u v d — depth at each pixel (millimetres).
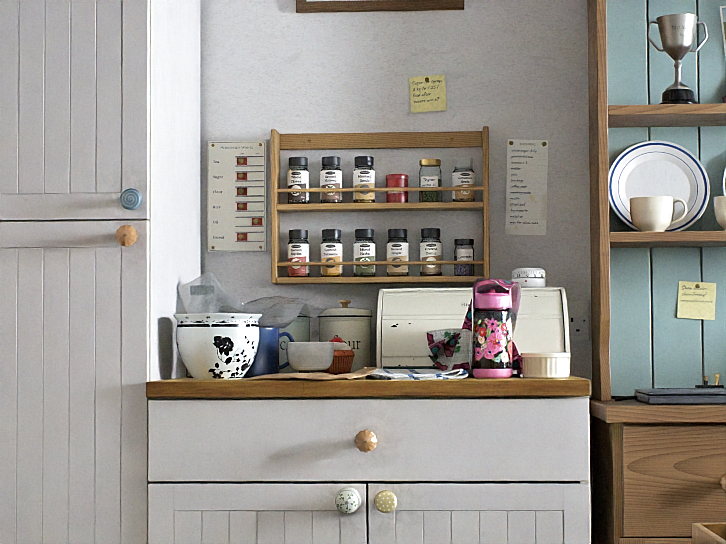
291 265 3208
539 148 3257
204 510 2671
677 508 2777
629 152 3214
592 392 3212
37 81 2735
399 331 2931
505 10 3278
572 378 2747
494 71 3273
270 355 2953
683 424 2804
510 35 3275
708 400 2806
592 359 3206
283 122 3294
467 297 2992
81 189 2721
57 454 2701
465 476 2648
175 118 2986
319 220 3281
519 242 3253
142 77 2724
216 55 3309
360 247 3217
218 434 2676
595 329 3133
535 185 3252
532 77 3268
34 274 2719
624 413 2776
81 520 2693
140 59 2726
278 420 2671
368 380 2668
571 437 2641
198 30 3267
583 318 3229
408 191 3272
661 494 2780
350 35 3295
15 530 2699
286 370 3064
